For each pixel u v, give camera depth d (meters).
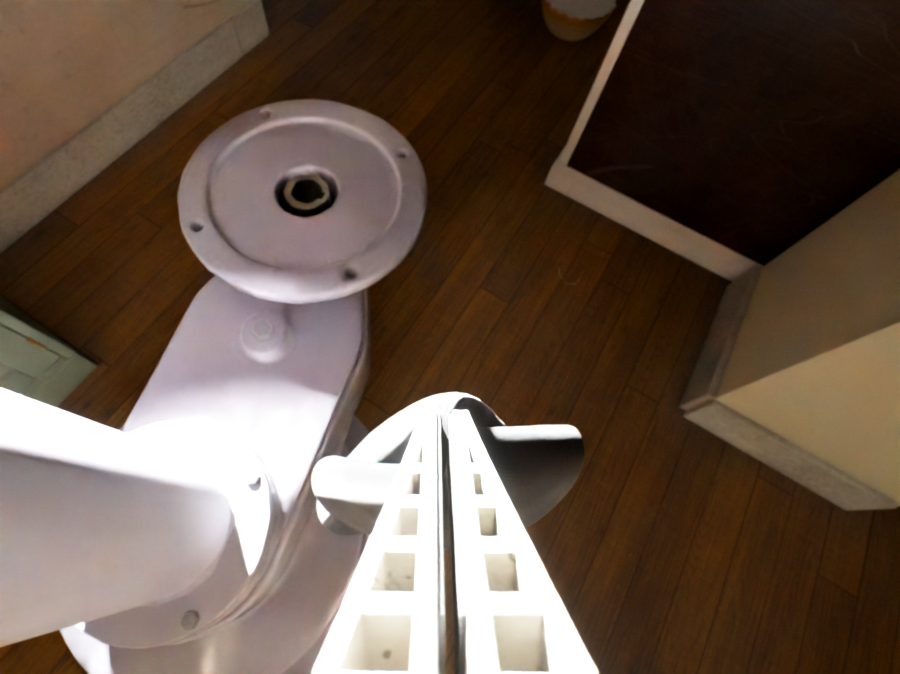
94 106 1.114
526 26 1.551
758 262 1.124
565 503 0.963
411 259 1.165
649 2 0.827
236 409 0.555
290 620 0.565
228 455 0.497
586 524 0.950
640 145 1.050
